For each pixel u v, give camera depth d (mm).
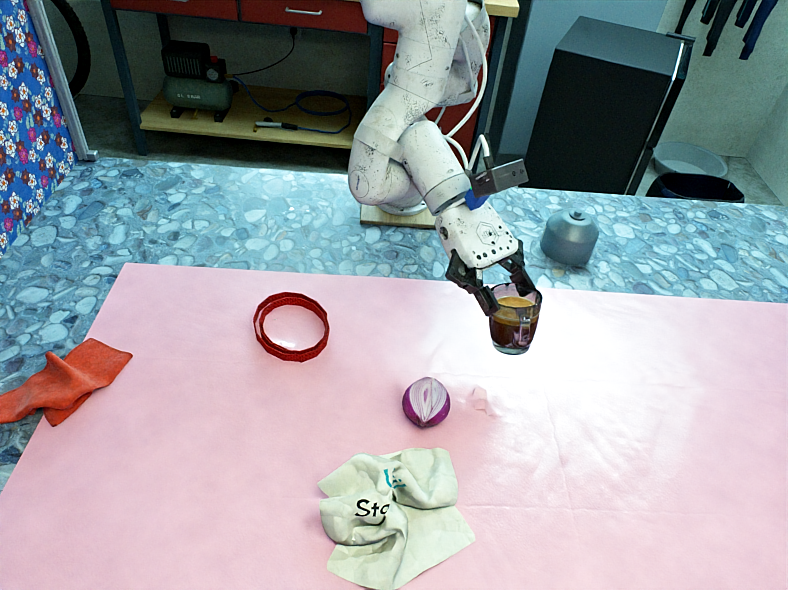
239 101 3116
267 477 778
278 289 1050
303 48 3156
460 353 971
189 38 3145
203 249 1116
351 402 880
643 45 2278
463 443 843
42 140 1161
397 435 844
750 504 809
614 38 2311
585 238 1138
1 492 735
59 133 1222
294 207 1244
